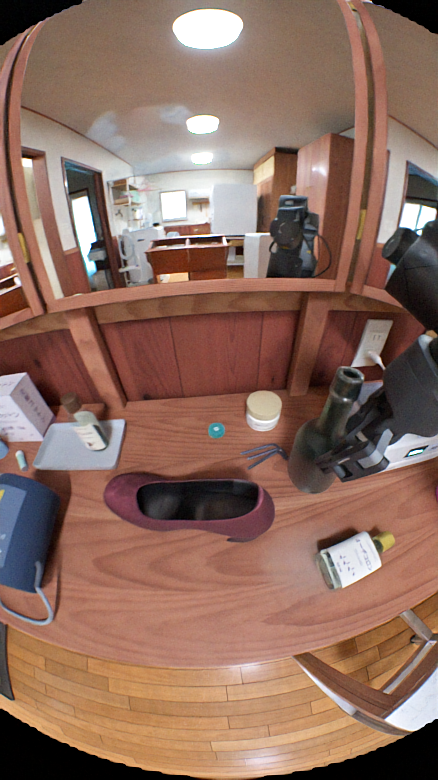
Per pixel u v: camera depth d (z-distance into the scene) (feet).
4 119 0.278
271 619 0.563
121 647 0.445
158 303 1.092
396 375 0.484
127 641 0.470
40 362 1.243
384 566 0.654
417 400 0.422
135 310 1.098
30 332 1.070
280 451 1.146
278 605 0.604
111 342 1.232
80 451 1.140
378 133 0.489
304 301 1.112
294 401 1.462
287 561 0.738
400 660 1.030
